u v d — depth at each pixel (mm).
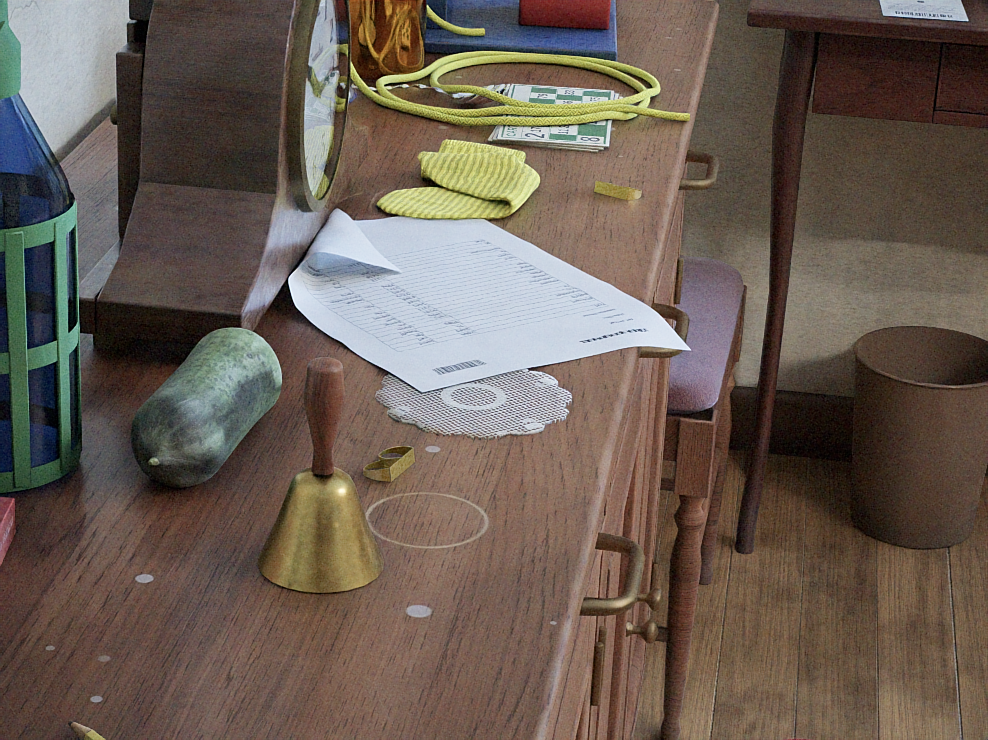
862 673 2972
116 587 1183
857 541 3313
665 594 3141
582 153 1881
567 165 1850
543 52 2128
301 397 1411
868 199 3412
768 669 2970
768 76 3365
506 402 1415
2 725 1060
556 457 1350
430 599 1187
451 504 1288
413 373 1446
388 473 1308
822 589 3175
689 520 2675
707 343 2735
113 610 1161
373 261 1600
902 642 3051
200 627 1150
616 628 2081
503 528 1264
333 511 1186
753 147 3408
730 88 3379
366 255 1610
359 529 1197
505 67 2103
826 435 3547
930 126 3358
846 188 3411
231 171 1493
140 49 1495
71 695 1086
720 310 2836
